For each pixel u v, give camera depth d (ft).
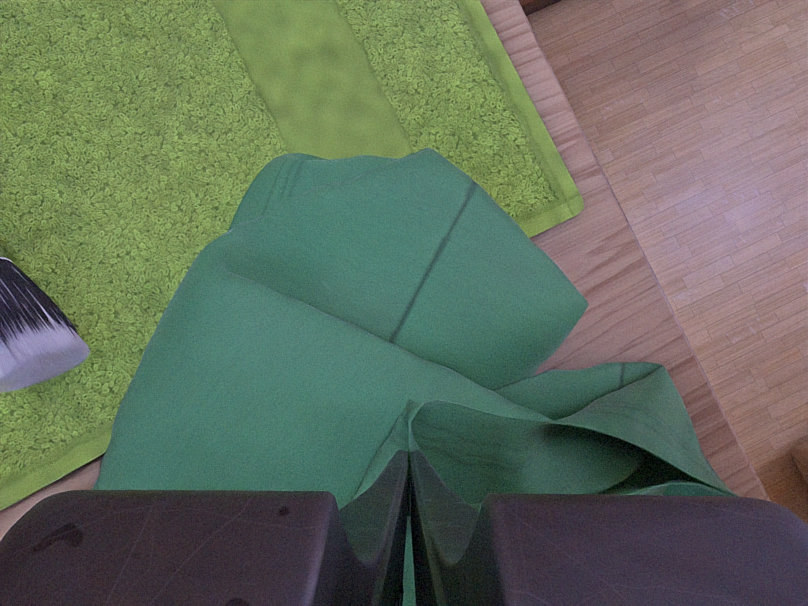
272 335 0.515
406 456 0.435
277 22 0.625
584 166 0.640
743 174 3.170
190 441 0.534
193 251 0.601
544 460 0.513
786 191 3.171
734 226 3.145
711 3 3.242
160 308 0.596
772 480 3.043
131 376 0.589
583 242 0.633
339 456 0.531
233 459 0.537
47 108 0.609
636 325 0.627
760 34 3.238
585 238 0.633
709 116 3.189
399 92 0.623
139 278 0.597
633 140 3.163
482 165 0.620
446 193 0.557
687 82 3.200
